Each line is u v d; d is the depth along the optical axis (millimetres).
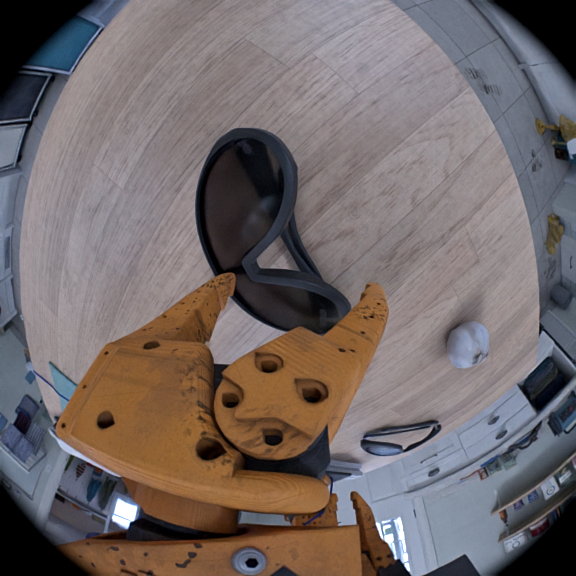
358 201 138
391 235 150
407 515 1222
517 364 251
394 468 1730
